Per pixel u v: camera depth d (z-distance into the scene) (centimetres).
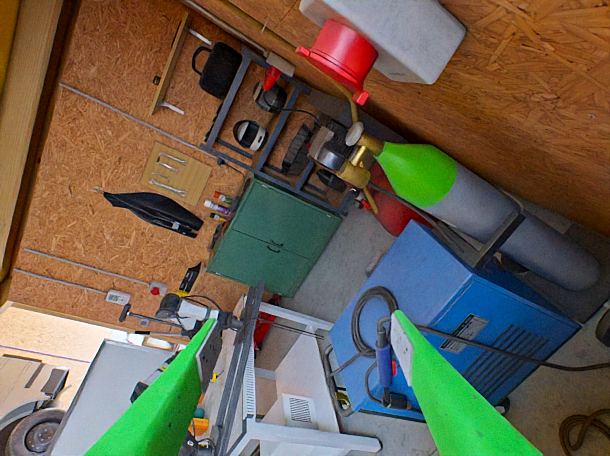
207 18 217.8
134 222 287.3
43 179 255.4
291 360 219.8
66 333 777.8
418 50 32.0
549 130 45.7
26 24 187.9
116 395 170.2
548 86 33.9
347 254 253.9
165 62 235.1
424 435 138.0
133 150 258.9
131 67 232.3
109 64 228.7
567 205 93.7
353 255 245.5
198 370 12.0
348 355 98.2
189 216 291.1
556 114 39.3
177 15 223.4
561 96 34.3
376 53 34.1
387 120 164.6
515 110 46.1
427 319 77.2
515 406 112.2
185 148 266.4
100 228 283.5
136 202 269.4
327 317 244.0
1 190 227.0
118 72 232.1
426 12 30.5
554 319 86.5
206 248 314.5
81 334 795.5
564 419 98.6
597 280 96.4
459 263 75.3
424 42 31.7
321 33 33.6
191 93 248.1
